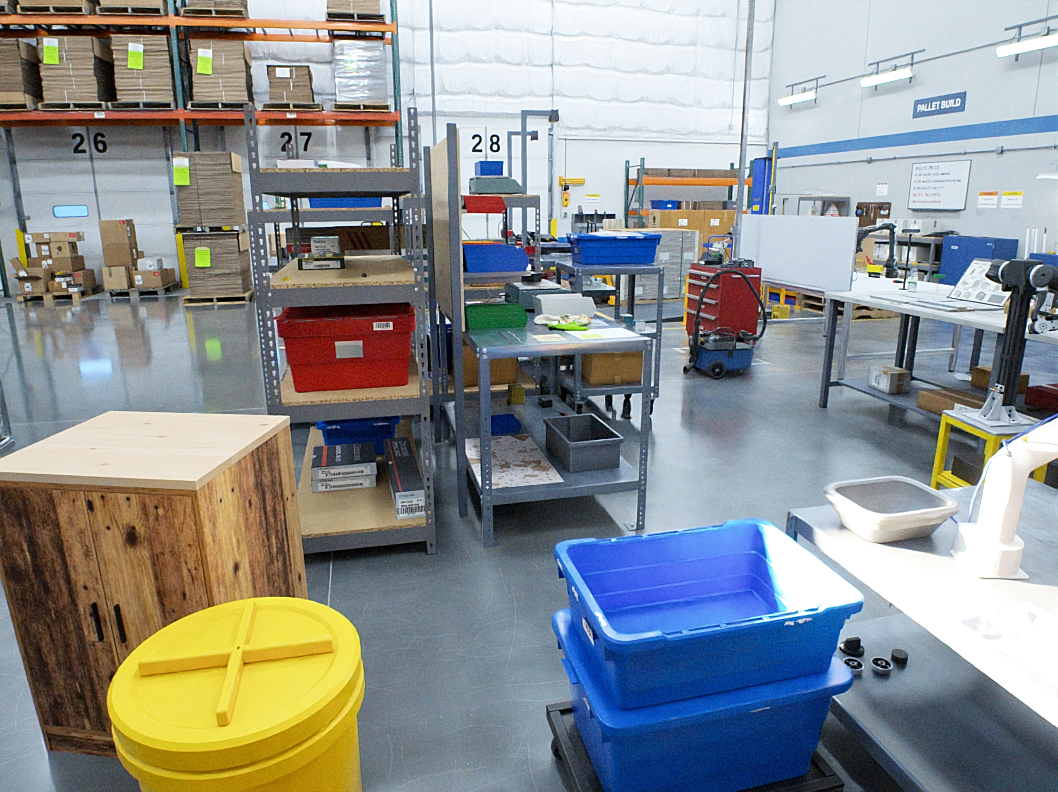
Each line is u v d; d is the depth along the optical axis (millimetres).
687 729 1450
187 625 1481
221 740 1153
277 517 1979
